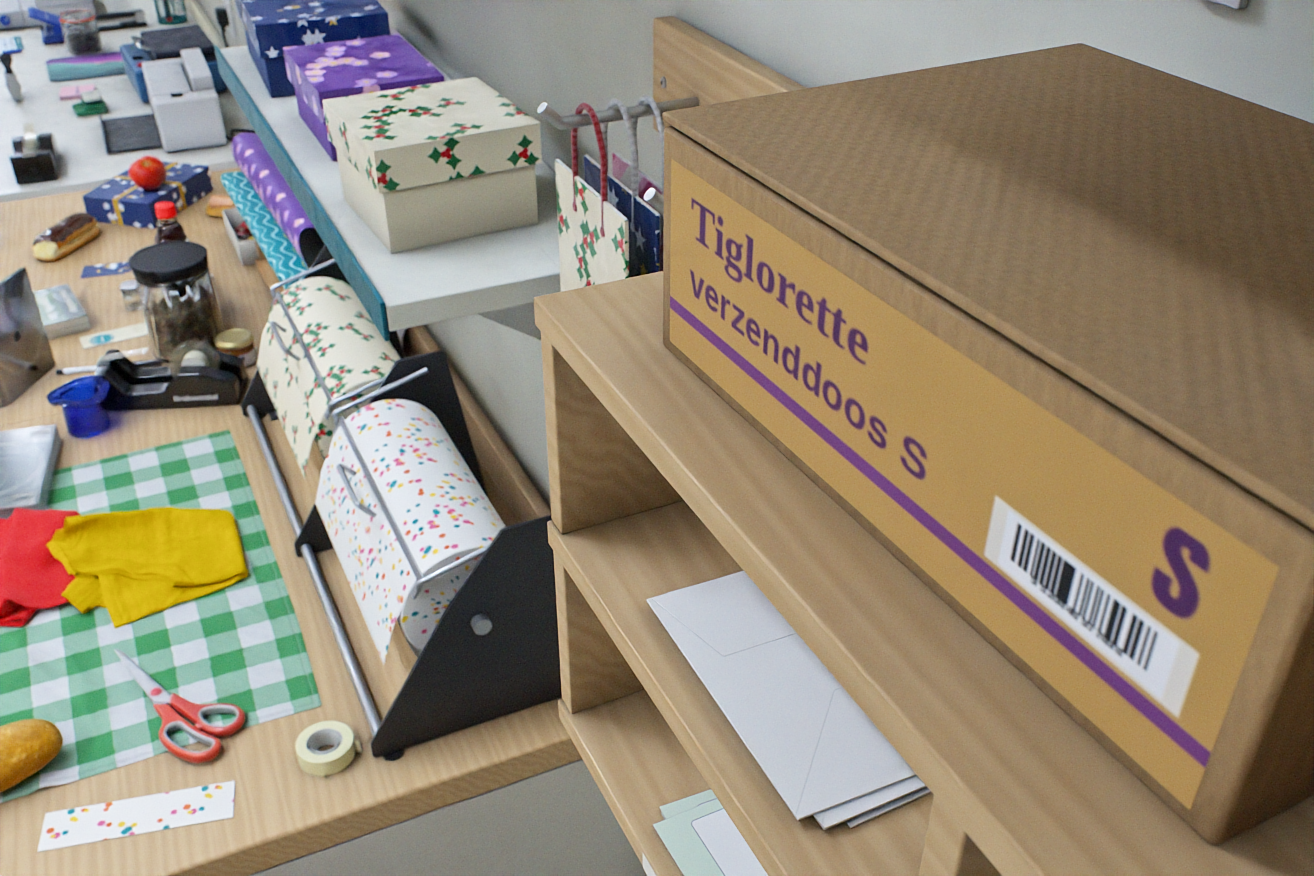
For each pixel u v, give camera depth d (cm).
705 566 48.9
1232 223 30.9
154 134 273.6
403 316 93.9
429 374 141.9
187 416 173.7
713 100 80.6
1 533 149.0
